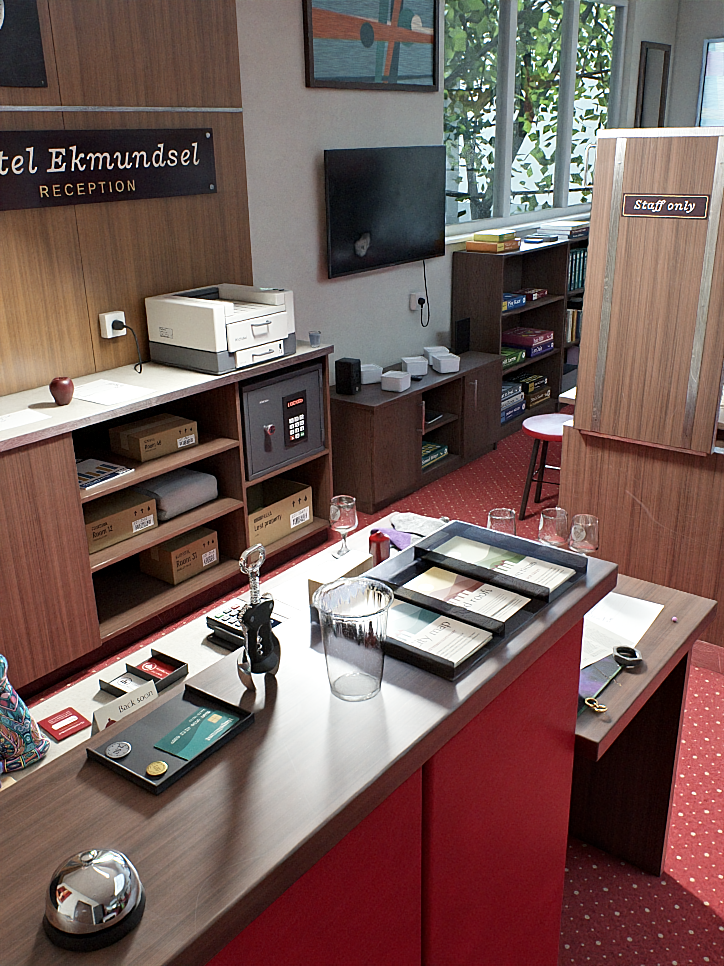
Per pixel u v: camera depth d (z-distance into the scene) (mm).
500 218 5512
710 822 2362
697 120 6911
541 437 3996
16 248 2992
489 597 1278
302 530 3907
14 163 2894
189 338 3291
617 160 2713
